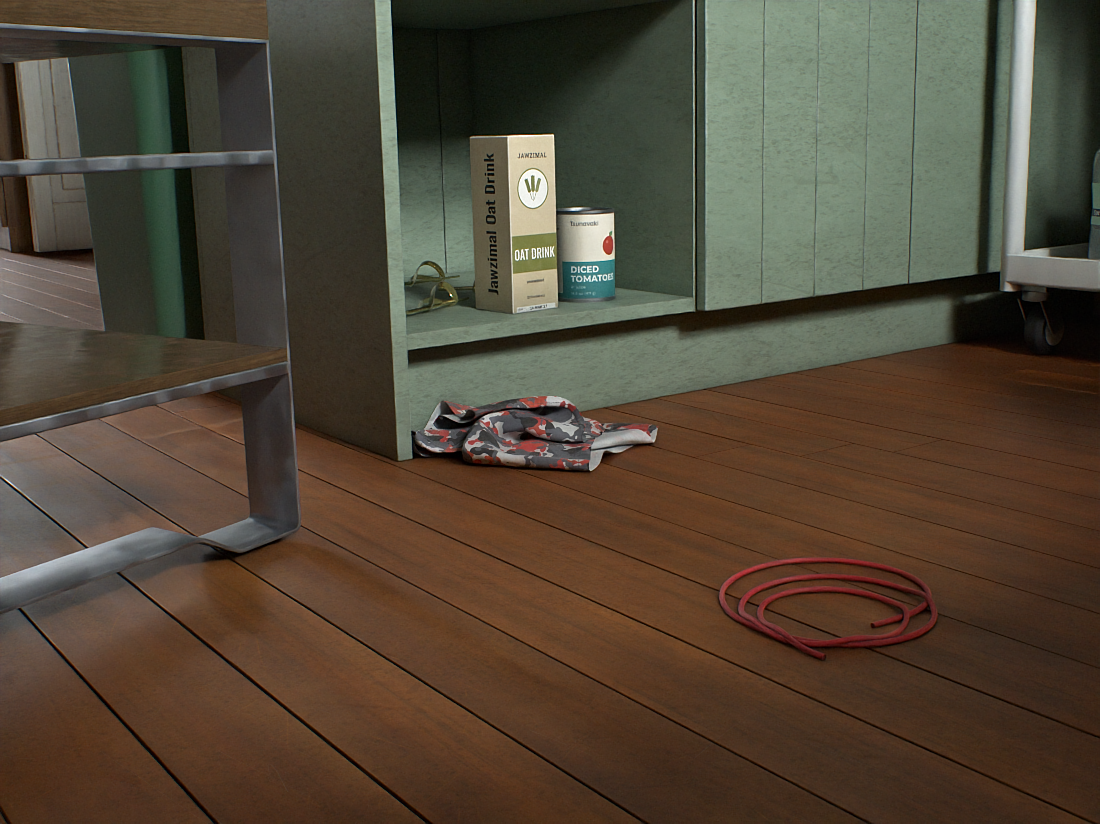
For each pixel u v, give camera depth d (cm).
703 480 121.3
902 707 72.8
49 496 121.3
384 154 124.5
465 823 61.7
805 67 157.3
